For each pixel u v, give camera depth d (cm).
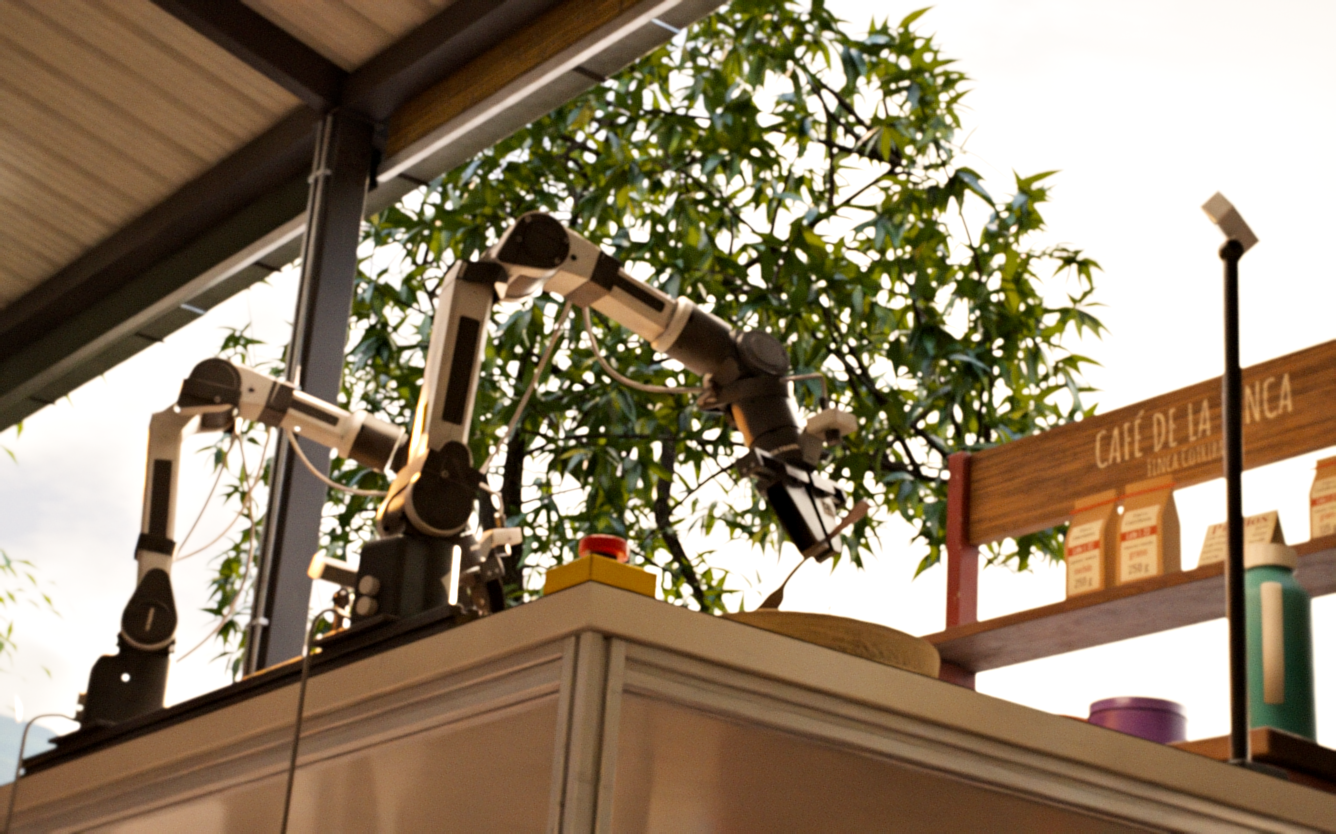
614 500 1134.3
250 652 559.7
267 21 602.5
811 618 208.4
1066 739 202.0
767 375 229.9
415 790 233.9
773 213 1404.1
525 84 556.1
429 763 222.2
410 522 210.3
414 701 195.0
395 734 197.2
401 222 1265.4
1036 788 199.8
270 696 214.2
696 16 547.9
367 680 200.1
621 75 1194.5
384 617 201.4
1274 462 347.5
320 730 207.0
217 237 681.5
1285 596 290.7
